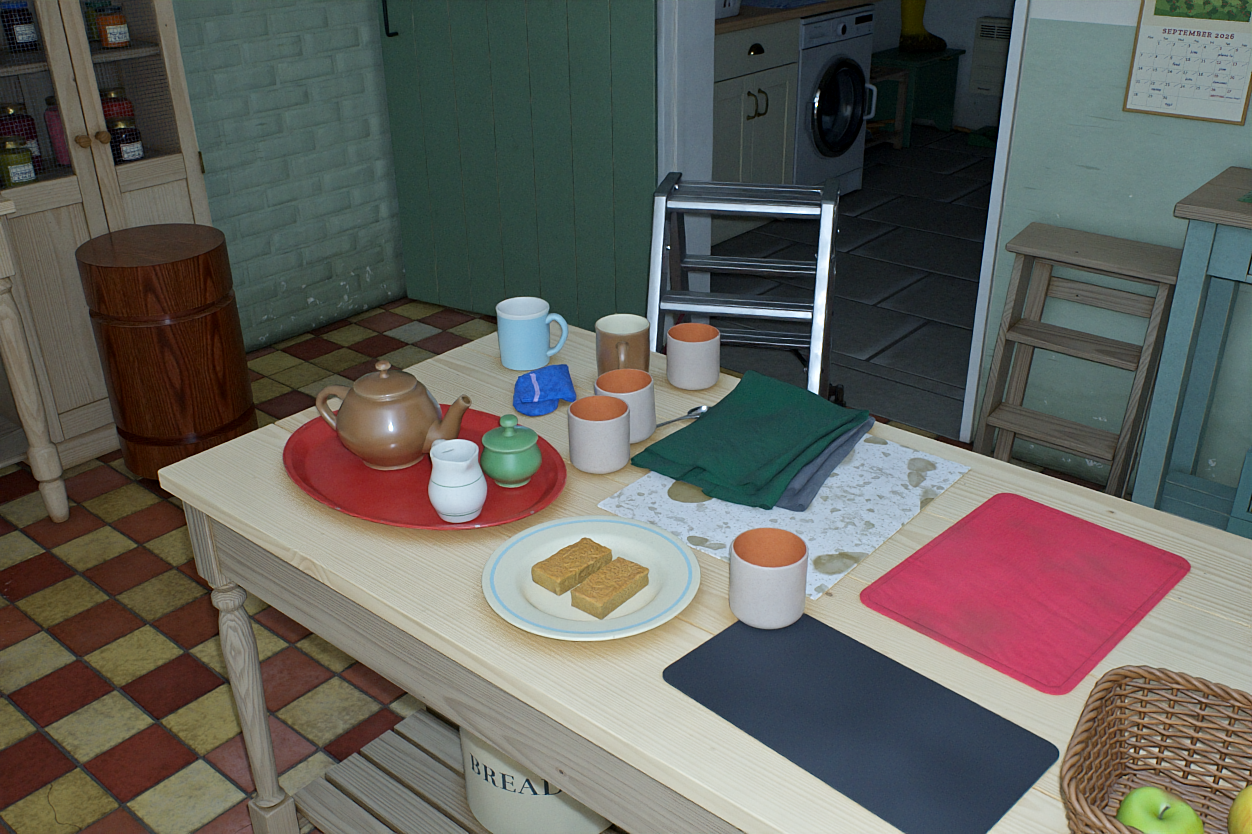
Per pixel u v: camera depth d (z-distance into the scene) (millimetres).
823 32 4925
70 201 2950
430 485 1384
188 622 2537
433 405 1514
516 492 1465
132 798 2074
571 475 1505
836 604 1245
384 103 4025
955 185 5640
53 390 3061
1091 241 2749
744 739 1060
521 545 1319
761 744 1054
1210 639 1183
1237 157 2541
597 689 1125
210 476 1515
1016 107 2823
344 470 1522
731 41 4449
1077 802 857
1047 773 1016
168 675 2377
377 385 1481
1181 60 2541
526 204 3850
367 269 4174
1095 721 950
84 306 3061
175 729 2230
